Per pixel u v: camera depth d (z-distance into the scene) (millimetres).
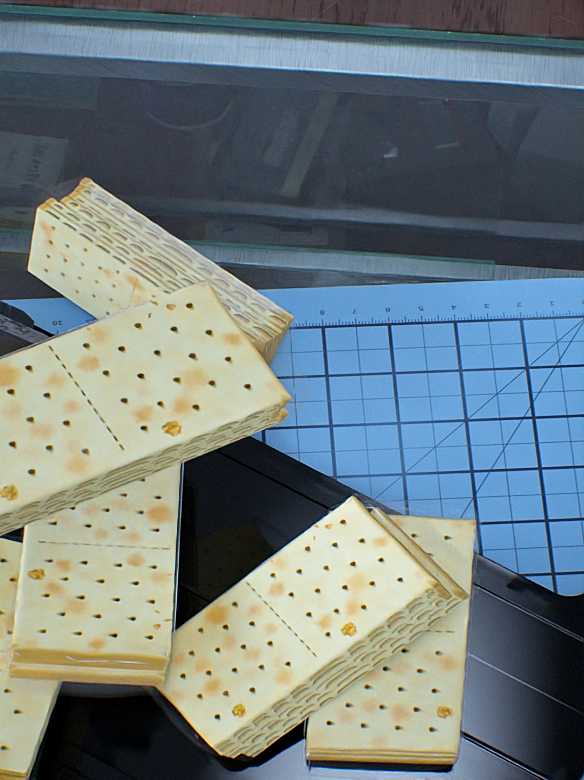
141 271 723
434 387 762
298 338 771
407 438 753
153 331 568
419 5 841
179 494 736
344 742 668
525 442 752
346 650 647
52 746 696
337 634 649
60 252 747
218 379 564
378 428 755
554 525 738
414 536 700
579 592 727
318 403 759
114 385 561
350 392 761
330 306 777
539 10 840
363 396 761
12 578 689
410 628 659
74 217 734
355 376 764
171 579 666
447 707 672
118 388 561
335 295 779
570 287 780
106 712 701
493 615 714
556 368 765
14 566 691
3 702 655
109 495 686
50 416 556
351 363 767
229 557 723
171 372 564
